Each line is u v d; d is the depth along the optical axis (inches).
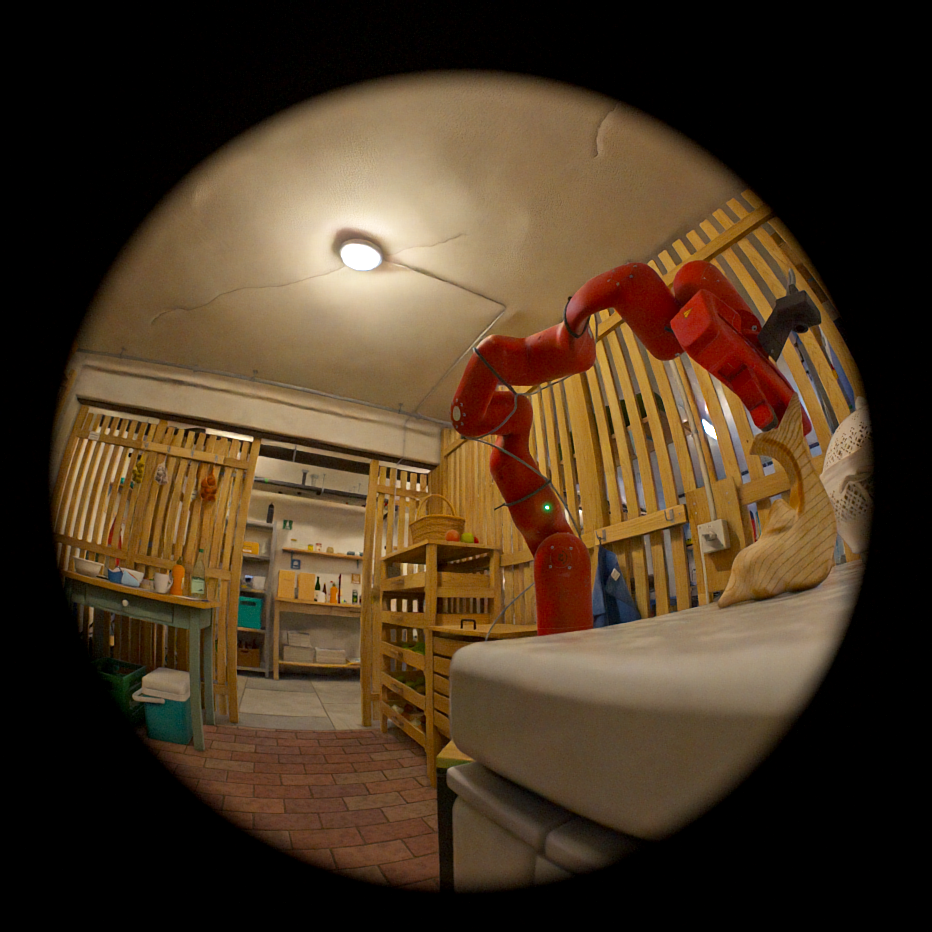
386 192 40.72
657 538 43.97
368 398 95.32
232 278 51.52
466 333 72.36
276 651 120.41
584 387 60.90
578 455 60.58
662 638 4.51
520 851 3.45
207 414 78.45
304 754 55.42
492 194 41.53
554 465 65.81
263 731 62.71
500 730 4.61
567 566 21.24
